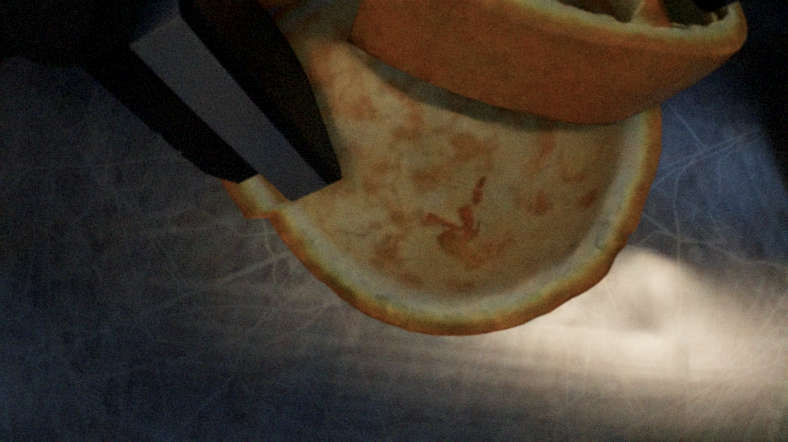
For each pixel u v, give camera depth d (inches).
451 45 2.67
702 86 4.30
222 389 4.67
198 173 5.02
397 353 4.44
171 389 4.77
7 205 5.56
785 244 3.98
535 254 3.69
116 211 5.16
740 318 3.97
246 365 4.66
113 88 1.99
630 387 4.06
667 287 4.13
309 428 4.48
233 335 4.73
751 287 3.99
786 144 4.09
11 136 5.70
